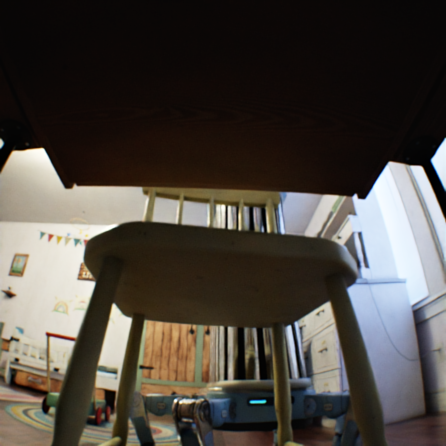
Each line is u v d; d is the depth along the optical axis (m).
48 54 0.267
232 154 0.421
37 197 3.780
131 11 0.238
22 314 3.554
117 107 0.346
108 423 1.444
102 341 0.283
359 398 0.272
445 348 1.304
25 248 4.119
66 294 3.789
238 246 0.325
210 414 0.507
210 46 0.279
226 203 0.873
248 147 0.408
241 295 0.443
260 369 0.666
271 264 0.346
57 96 0.321
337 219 2.546
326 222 3.033
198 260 0.340
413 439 0.778
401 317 1.585
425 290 1.603
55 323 3.550
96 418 1.293
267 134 0.387
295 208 3.959
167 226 0.324
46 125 0.360
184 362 2.900
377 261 1.816
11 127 0.469
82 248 4.190
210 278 0.386
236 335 0.718
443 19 0.211
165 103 0.344
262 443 1.179
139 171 0.452
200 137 0.394
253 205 0.878
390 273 1.771
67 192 3.697
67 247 4.182
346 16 0.236
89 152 0.413
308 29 0.255
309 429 1.530
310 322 2.006
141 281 0.405
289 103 0.341
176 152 0.418
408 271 1.819
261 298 0.455
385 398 1.326
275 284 0.402
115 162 0.434
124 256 0.337
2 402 1.188
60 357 3.286
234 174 0.458
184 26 0.257
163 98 0.338
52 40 0.253
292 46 0.274
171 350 2.961
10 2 0.201
